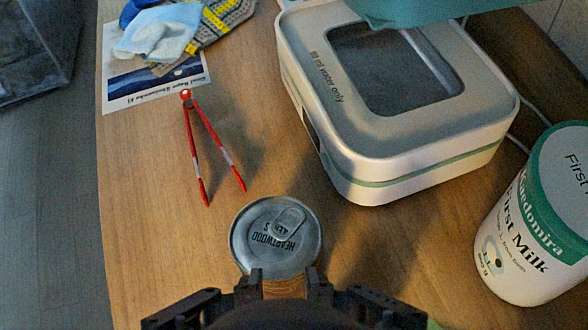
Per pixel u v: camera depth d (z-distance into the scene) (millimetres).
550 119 509
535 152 298
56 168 1661
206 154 520
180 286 430
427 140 401
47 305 1333
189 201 486
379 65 490
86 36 2148
